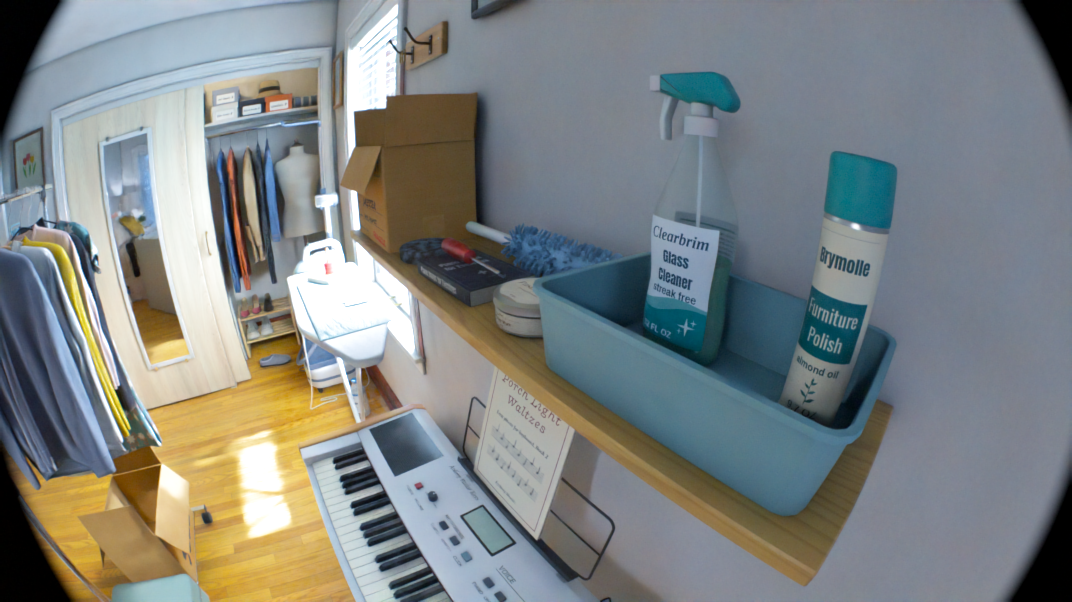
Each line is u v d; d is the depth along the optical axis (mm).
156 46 1298
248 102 2121
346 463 887
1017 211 171
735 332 425
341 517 738
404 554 674
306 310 1389
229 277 2566
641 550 710
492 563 649
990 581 163
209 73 1594
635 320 501
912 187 263
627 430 324
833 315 257
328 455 907
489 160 846
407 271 686
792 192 376
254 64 1755
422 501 787
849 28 262
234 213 2201
